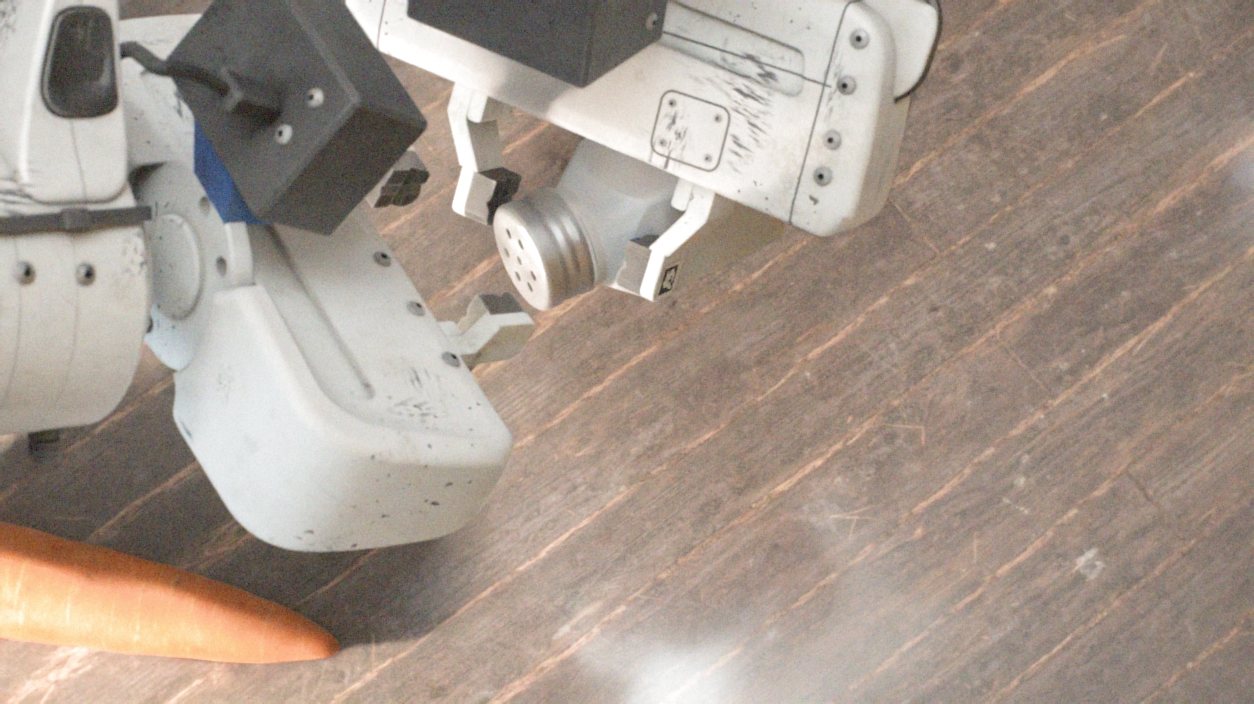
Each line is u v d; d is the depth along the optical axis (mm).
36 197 516
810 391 949
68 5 528
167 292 592
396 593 924
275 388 545
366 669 912
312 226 557
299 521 558
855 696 895
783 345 959
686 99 646
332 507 556
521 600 920
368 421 551
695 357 959
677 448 943
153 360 974
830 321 962
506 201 710
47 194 517
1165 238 968
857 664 900
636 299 972
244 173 544
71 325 522
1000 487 927
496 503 938
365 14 694
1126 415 936
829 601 911
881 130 628
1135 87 999
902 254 973
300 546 566
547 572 924
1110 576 908
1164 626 898
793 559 920
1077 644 897
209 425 571
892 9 623
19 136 517
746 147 640
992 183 984
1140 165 983
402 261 986
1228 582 903
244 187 543
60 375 527
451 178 1002
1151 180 980
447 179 1001
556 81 666
